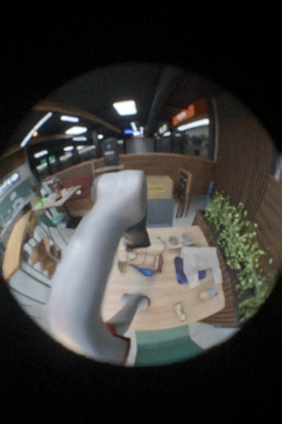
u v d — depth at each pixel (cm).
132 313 14.5
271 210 37.1
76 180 205.7
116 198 9.1
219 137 121.7
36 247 80.1
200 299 29.5
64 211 234.6
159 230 73.1
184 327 28.5
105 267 5.3
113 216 8.0
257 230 69.1
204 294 27.7
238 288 27.1
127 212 9.2
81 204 219.8
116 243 7.2
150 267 51.1
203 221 80.0
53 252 102.0
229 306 20.2
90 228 6.3
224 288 34.1
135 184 10.0
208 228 72.2
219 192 182.0
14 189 97.2
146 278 45.9
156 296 37.0
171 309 29.8
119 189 9.8
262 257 44.2
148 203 98.7
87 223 6.7
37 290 52.0
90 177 212.0
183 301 32.1
